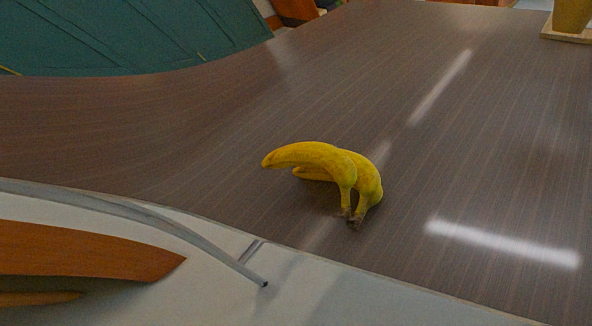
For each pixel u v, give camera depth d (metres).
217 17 2.385
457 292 0.354
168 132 0.575
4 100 0.588
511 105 0.610
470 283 0.361
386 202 0.446
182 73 0.729
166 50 2.180
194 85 0.699
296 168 0.464
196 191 0.469
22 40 1.911
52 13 1.955
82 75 1.979
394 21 0.988
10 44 1.897
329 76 0.713
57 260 1.048
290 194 0.460
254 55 0.822
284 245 0.402
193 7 2.297
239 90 0.690
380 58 0.772
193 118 0.610
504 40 0.850
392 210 0.436
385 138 0.545
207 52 2.337
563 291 0.353
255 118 0.604
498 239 0.401
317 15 3.011
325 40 0.887
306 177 0.464
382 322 1.113
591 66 0.740
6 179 0.490
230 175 0.492
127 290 1.208
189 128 0.586
